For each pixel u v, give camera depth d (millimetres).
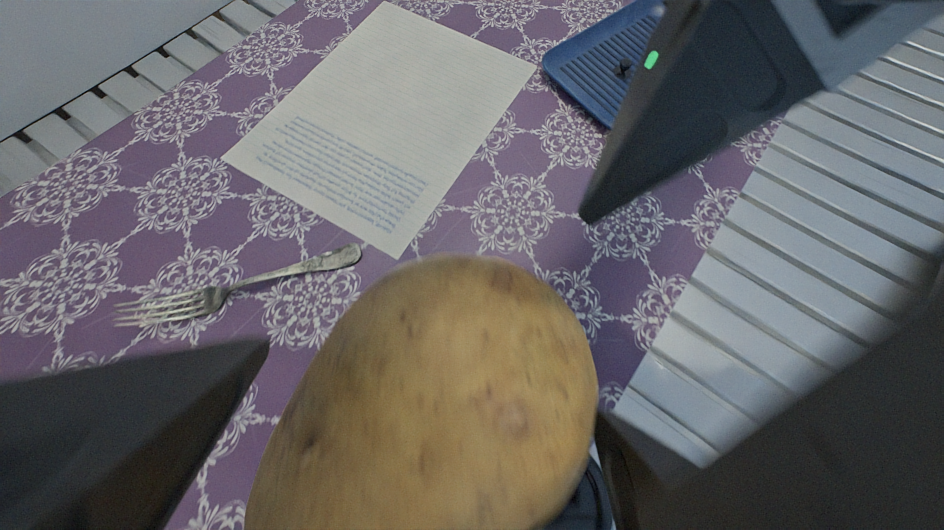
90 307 344
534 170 407
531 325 83
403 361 75
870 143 432
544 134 425
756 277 373
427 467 71
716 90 94
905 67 478
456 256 99
